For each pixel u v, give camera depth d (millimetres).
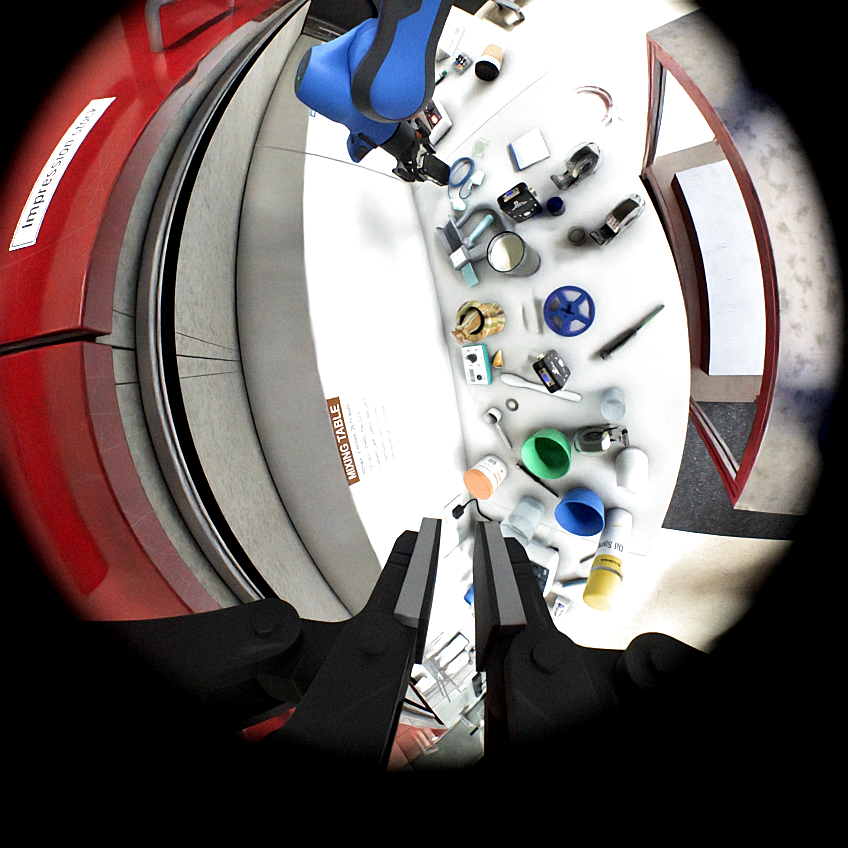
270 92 297
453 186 451
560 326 315
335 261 413
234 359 245
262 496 189
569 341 304
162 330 66
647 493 163
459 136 401
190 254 116
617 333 232
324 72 122
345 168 458
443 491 494
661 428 167
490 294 435
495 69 229
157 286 63
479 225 401
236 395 222
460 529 512
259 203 318
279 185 345
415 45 80
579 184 231
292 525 263
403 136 267
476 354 464
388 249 507
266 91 251
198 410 110
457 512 474
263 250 322
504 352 424
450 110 394
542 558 276
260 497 180
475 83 303
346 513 331
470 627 455
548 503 331
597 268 245
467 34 237
